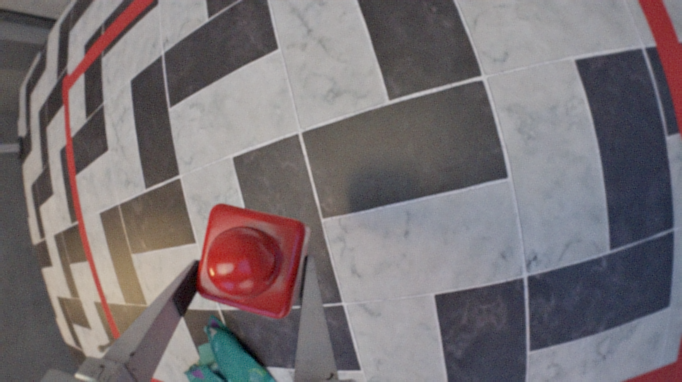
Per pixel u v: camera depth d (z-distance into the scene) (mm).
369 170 258
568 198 201
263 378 321
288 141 281
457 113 227
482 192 227
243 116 296
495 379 235
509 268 224
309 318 101
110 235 420
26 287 955
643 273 175
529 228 216
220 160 312
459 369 247
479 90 218
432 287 250
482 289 234
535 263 216
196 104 317
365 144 256
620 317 185
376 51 243
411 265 254
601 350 193
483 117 220
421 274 252
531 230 215
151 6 337
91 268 470
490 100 216
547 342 215
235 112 299
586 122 188
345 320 283
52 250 568
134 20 353
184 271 133
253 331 327
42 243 604
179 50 321
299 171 281
